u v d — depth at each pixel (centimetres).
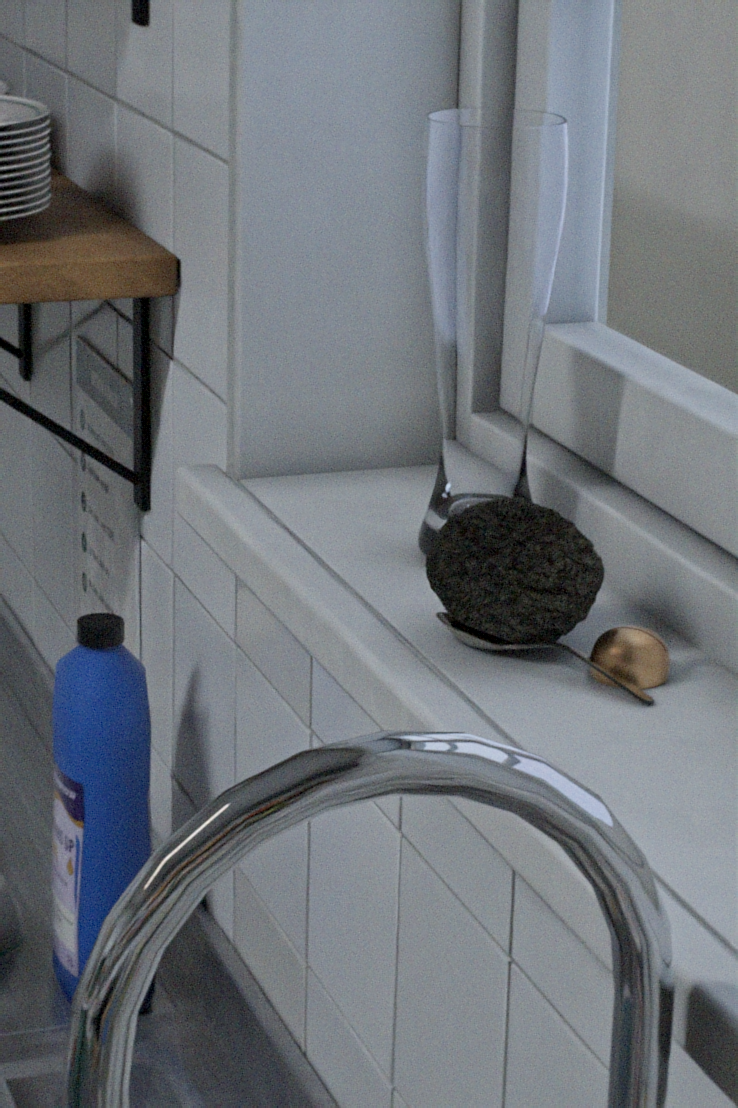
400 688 125.4
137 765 166.8
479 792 88.8
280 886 157.9
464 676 126.9
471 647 130.9
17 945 180.2
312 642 137.6
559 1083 117.5
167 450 175.3
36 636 223.3
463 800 117.7
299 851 153.4
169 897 85.8
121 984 86.2
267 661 156.6
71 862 169.2
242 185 153.7
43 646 220.8
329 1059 151.2
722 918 101.5
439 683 125.9
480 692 124.8
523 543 127.0
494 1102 125.6
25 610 226.9
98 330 191.9
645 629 127.0
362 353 159.6
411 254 158.7
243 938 167.2
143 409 178.4
